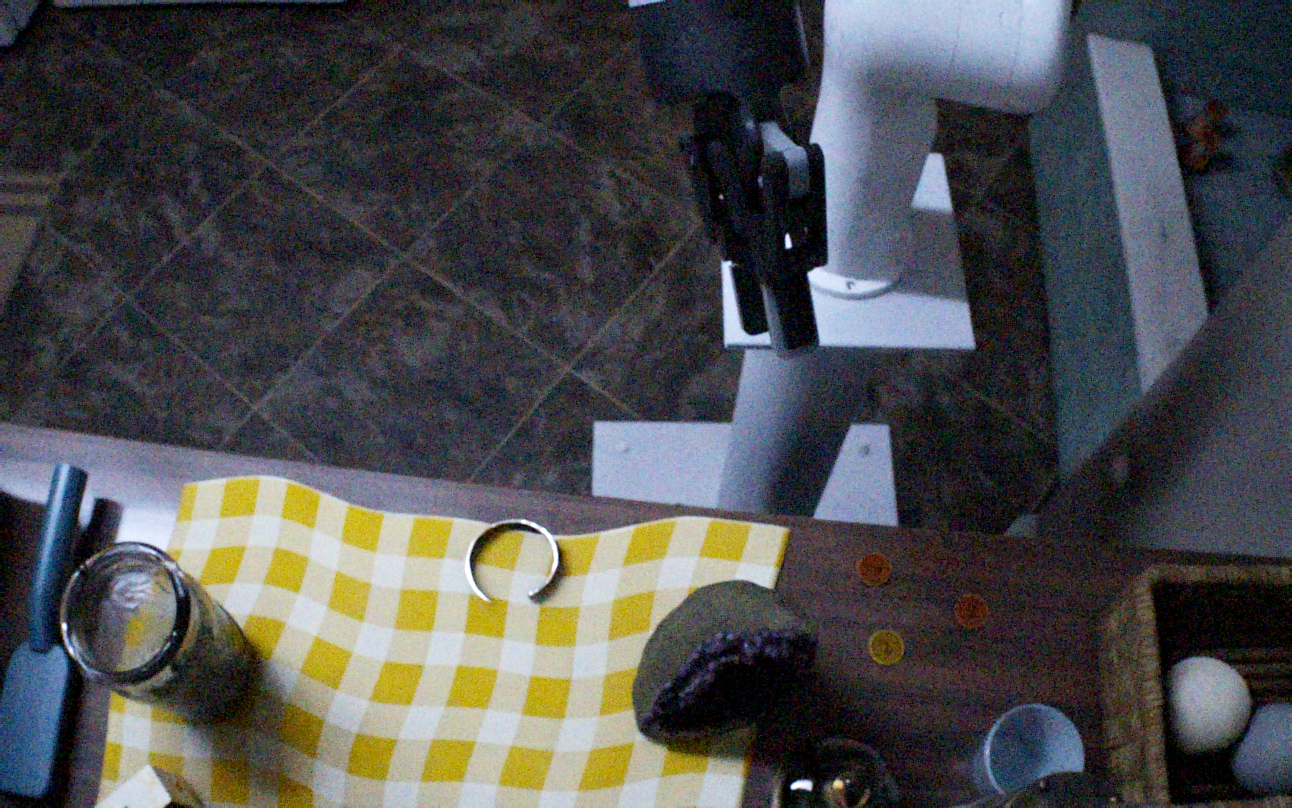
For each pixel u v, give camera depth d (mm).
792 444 1187
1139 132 1724
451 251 2035
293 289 1983
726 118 468
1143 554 746
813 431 1156
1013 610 724
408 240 2043
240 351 1918
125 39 2290
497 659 694
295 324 1949
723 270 940
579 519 742
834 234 881
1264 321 1000
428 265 2018
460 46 2285
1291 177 1853
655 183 2127
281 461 750
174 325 1938
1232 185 1829
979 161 2198
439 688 683
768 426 1174
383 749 662
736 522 744
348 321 1956
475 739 669
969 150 2210
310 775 651
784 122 452
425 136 2163
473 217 2073
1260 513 973
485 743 668
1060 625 720
